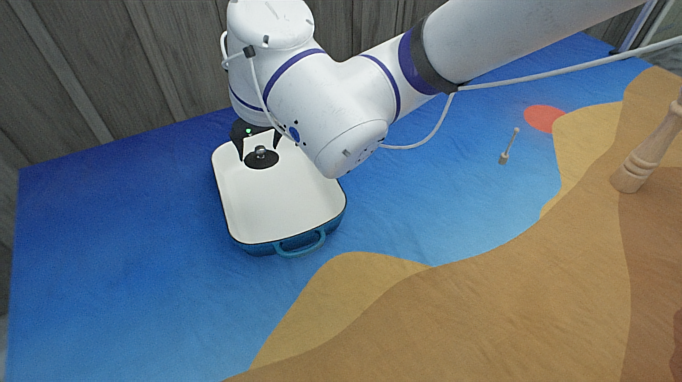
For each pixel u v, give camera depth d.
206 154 0.938
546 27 0.299
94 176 0.883
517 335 0.630
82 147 1.250
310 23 0.428
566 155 0.943
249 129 0.581
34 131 1.143
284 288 0.687
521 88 1.154
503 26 0.317
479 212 0.814
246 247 0.671
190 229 0.778
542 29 0.302
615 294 0.682
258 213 0.801
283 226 0.778
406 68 0.424
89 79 1.126
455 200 0.837
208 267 0.717
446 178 0.884
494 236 0.770
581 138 0.989
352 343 0.620
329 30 1.433
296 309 0.660
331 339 0.624
